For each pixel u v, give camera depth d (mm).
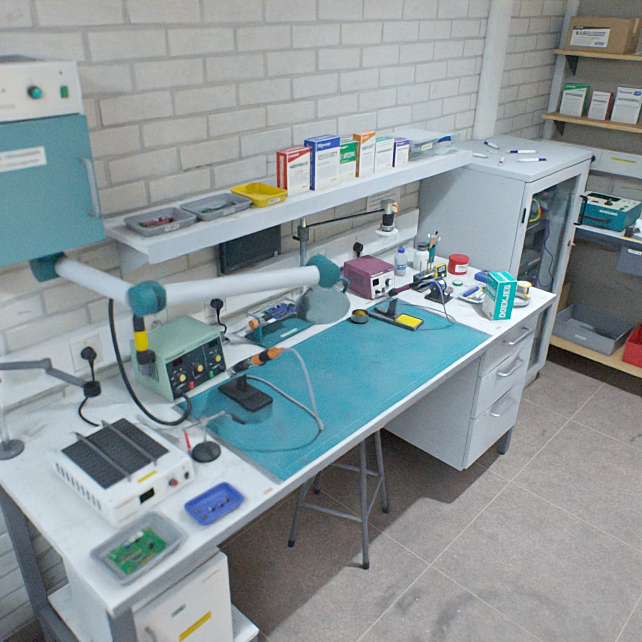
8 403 1555
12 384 1546
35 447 1525
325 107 2089
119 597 1155
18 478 1428
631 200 2968
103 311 1719
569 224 2797
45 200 1272
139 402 1555
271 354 1545
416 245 2787
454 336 2054
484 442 2416
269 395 1735
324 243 2272
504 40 2688
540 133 3381
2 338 1534
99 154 1553
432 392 2346
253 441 1557
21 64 1164
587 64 3156
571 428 2924
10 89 1164
